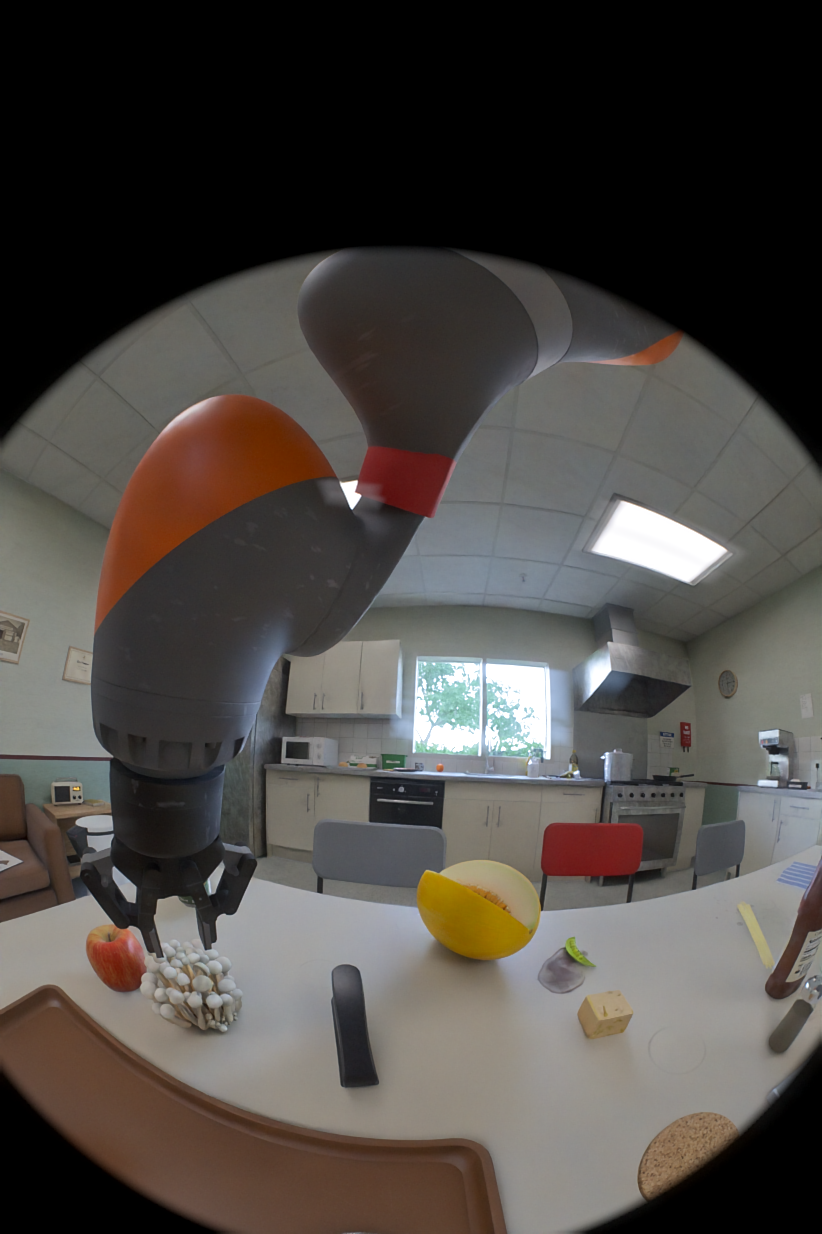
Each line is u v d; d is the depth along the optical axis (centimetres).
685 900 36.3
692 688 237.7
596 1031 15.2
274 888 51.3
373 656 265.7
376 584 14.0
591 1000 18.5
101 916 24.2
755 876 31.8
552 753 269.2
